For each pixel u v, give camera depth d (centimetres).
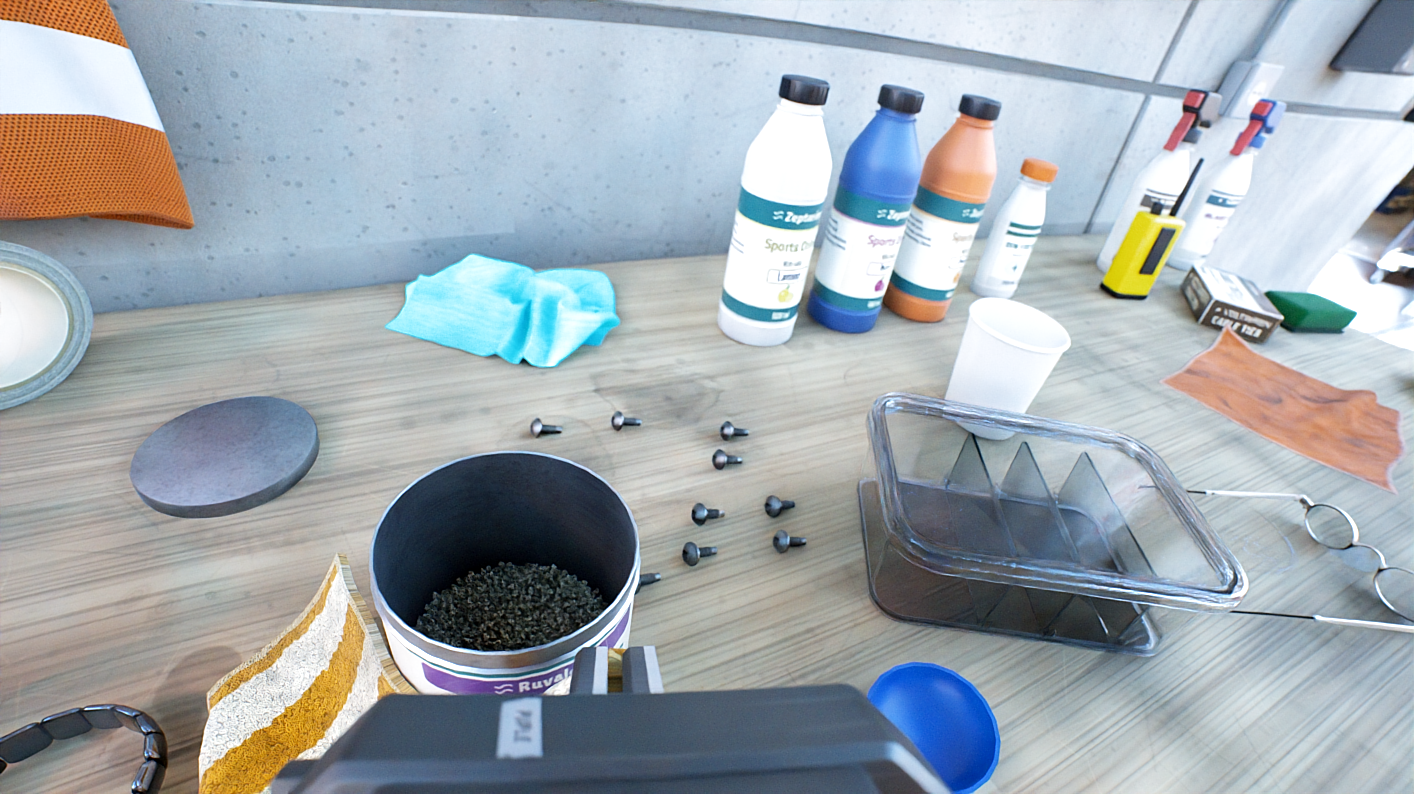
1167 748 29.6
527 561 30.7
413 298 53.3
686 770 9.7
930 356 59.7
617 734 10.4
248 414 38.8
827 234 58.4
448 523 27.1
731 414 48.0
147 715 23.5
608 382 49.2
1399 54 102.8
